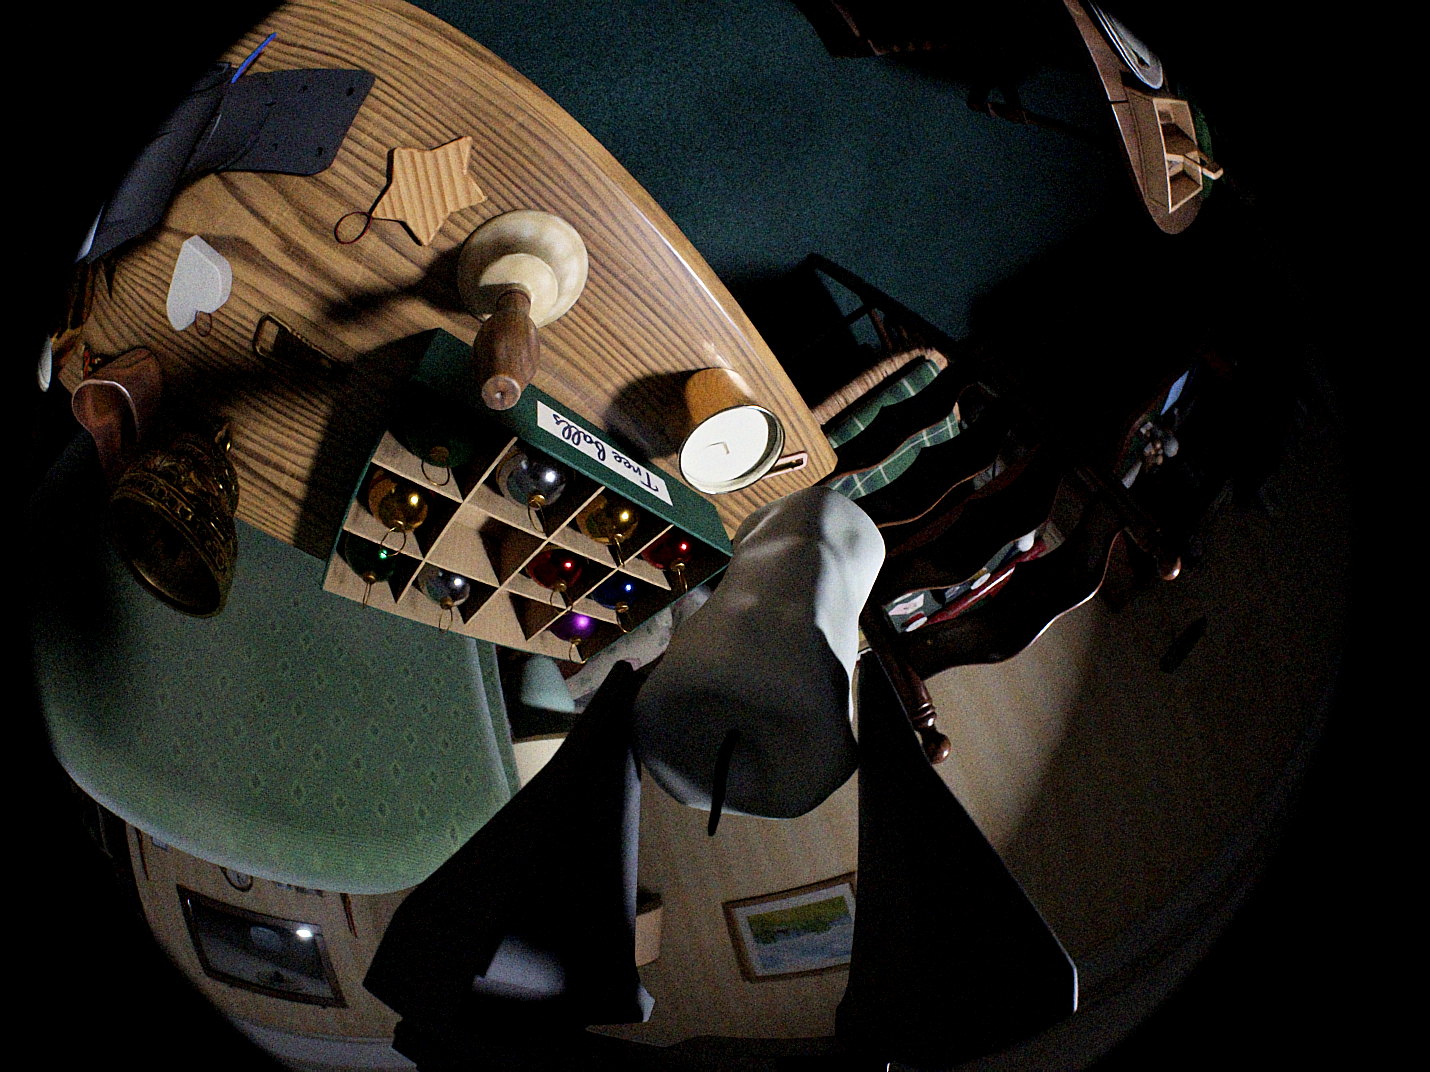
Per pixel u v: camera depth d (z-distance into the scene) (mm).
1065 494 994
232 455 200
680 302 260
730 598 93
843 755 65
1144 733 682
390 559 284
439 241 177
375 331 201
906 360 666
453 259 189
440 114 113
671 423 306
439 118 115
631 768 81
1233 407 446
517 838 50
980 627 399
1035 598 364
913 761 52
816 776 69
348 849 187
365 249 158
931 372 643
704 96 531
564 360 269
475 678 463
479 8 210
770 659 70
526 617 439
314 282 155
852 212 809
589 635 446
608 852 66
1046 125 343
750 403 279
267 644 241
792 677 65
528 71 396
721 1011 991
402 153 119
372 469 272
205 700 148
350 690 299
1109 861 542
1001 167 665
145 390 85
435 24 57
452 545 324
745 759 81
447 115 116
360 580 299
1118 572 817
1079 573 337
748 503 444
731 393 283
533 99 128
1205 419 604
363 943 916
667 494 346
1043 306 1014
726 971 1114
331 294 167
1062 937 480
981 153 637
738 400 278
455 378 205
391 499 240
